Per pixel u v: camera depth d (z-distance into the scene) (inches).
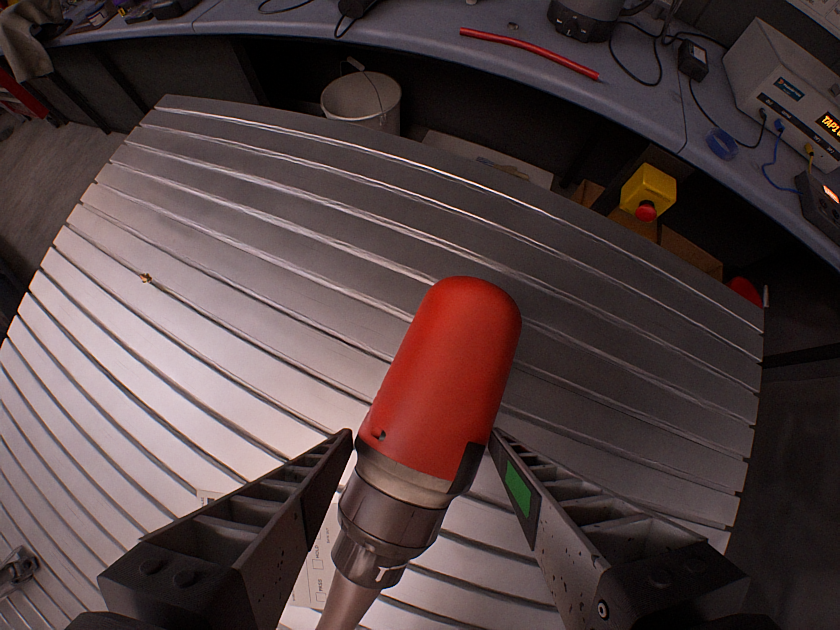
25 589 9.30
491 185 16.32
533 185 16.36
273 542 2.35
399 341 14.04
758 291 39.62
